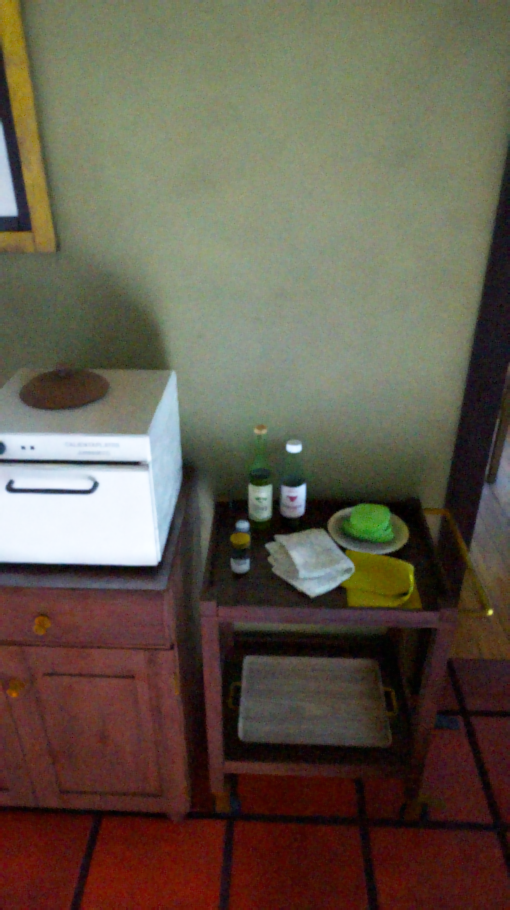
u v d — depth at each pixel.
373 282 1.392
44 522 1.196
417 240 1.344
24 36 1.186
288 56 1.191
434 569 1.427
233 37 1.180
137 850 1.602
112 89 1.231
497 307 1.393
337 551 1.435
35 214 1.333
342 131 1.249
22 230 1.358
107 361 1.515
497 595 2.435
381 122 1.238
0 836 1.634
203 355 1.496
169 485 1.353
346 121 1.240
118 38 1.189
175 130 1.262
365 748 1.605
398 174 1.282
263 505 1.527
